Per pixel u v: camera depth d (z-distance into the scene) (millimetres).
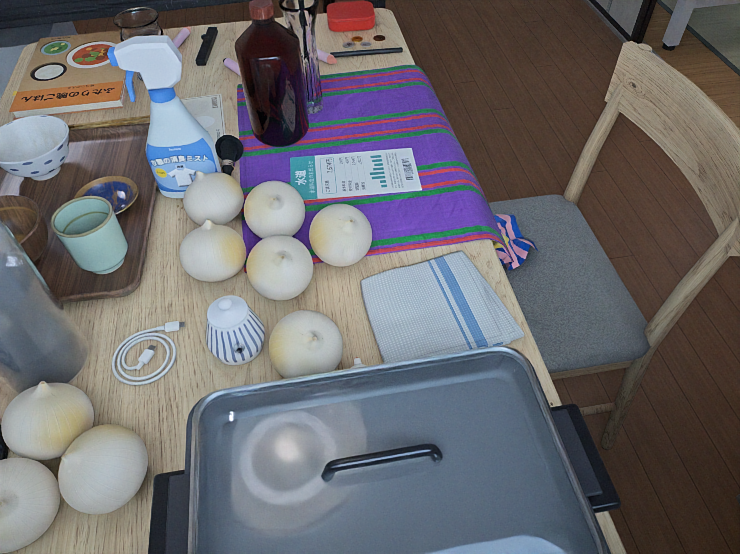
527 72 2346
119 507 522
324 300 706
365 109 970
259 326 639
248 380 635
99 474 499
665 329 939
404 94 996
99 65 1053
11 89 1036
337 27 1140
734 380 1407
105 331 682
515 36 2543
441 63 2406
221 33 1157
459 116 2154
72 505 507
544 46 2481
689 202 1824
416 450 445
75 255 693
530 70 2356
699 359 1448
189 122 759
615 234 1738
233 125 950
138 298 714
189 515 461
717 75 2303
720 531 1180
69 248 684
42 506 503
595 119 2125
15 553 522
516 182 1903
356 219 703
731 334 1495
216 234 683
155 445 587
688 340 1485
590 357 956
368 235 711
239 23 1184
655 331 950
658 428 1329
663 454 1289
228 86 1028
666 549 1160
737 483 1244
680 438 1313
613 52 2436
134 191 820
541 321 990
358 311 694
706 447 1298
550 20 2633
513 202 1194
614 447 1302
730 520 1194
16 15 1209
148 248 770
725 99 2193
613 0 2558
